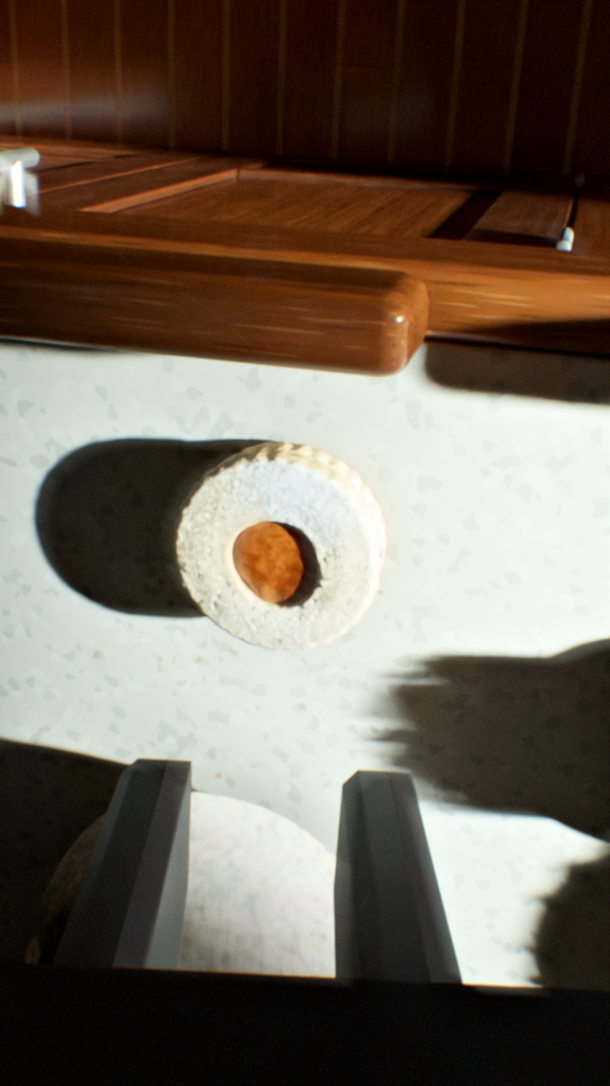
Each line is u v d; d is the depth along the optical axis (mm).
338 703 293
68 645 306
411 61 1059
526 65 1038
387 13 1048
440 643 279
